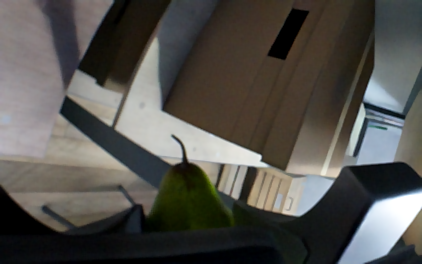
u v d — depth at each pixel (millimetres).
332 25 345
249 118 314
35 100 168
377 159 2440
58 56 187
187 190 101
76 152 713
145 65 271
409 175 55
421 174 438
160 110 317
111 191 920
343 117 551
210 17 365
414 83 1026
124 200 1009
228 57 341
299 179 2069
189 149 404
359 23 433
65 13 181
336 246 51
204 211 105
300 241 61
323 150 453
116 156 227
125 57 362
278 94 323
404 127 1382
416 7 600
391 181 50
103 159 861
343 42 373
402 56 884
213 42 350
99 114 810
